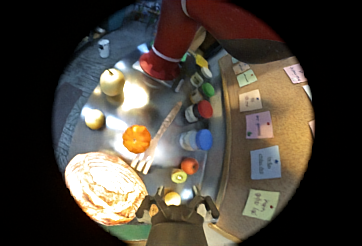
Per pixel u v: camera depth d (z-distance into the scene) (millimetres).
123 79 176
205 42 587
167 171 253
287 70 86
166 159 261
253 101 194
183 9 59
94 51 560
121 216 68
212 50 532
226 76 333
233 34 59
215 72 444
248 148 174
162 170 244
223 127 287
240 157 185
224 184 183
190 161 256
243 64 250
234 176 174
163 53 211
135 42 1051
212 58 540
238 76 266
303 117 58
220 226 109
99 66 660
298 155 55
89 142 137
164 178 240
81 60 434
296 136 70
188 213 78
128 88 232
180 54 228
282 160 86
